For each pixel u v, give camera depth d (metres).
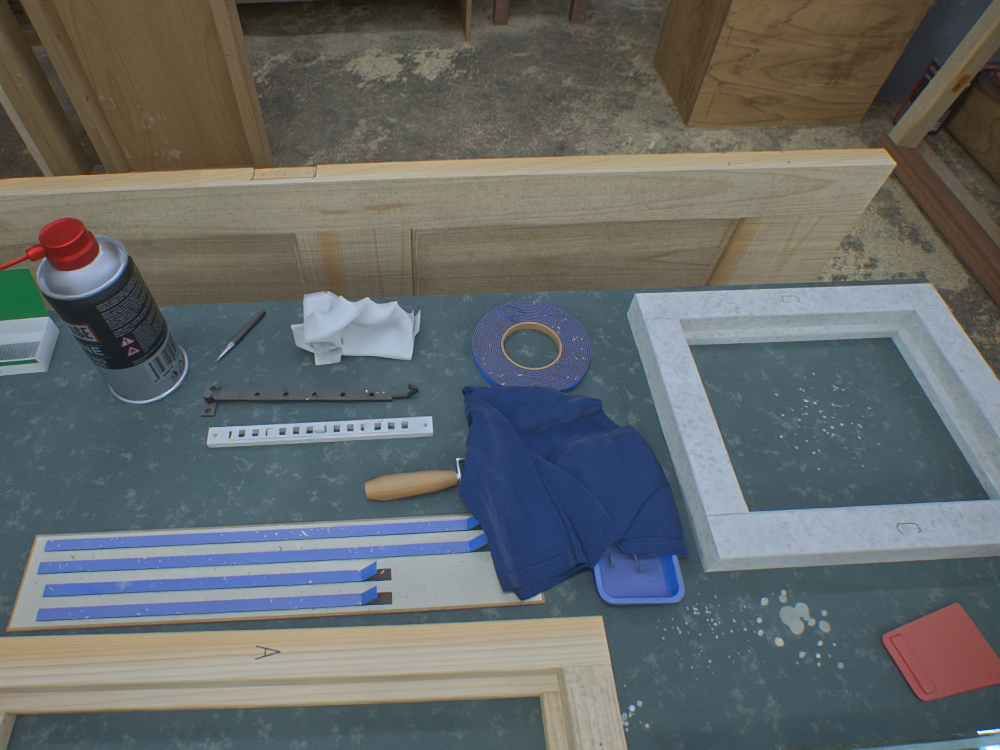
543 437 0.729
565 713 0.529
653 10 3.187
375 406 0.761
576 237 1.126
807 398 0.758
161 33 1.957
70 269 0.611
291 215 1.041
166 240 1.095
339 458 0.720
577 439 0.720
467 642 0.546
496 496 0.661
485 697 0.559
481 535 0.639
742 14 2.190
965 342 0.751
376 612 0.614
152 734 0.554
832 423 0.736
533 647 0.542
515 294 0.867
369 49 2.977
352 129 2.581
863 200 1.056
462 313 0.848
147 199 1.001
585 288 1.238
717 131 2.539
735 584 0.626
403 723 0.558
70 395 0.777
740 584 0.626
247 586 0.628
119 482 0.704
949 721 0.549
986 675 0.568
